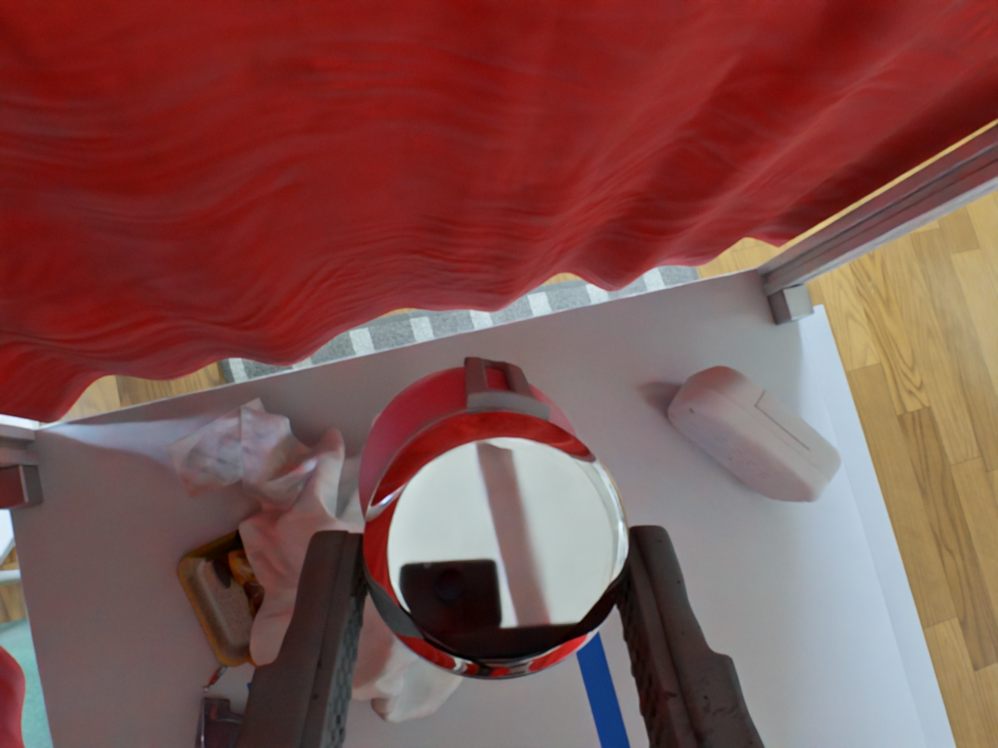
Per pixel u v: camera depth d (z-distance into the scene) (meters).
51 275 0.309
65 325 0.366
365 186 0.328
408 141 0.297
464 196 0.356
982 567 1.556
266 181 0.284
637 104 0.289
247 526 0.490
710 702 0.113
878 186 0.521
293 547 0.472
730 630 0.598
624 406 0.614
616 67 0.251
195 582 0.526
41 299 0.325
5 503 0.498
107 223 0.262
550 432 0.132
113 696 0.513
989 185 0.408
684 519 0.607
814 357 0.655
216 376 1.354
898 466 1.561
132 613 0.525
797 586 0.614
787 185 0.468
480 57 0.238
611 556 0.132
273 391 0.568
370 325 1.410
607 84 0.261
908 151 0.472
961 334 1.644
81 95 0.181
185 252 0.297
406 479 0.128
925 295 1.644
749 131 0.347
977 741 1.488
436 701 0.527
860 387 1.576
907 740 0.608
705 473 0.616
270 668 0.117
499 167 0.324
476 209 0.374
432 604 0.128
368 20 0.210
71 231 0.272
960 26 0.297
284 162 0.278
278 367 1.366
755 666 0.596
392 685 0.460
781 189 0.474
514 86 0.255
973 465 1.593
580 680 0.571
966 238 1.690
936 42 0.308
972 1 0.277
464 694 0.554
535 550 0.130
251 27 0.197
